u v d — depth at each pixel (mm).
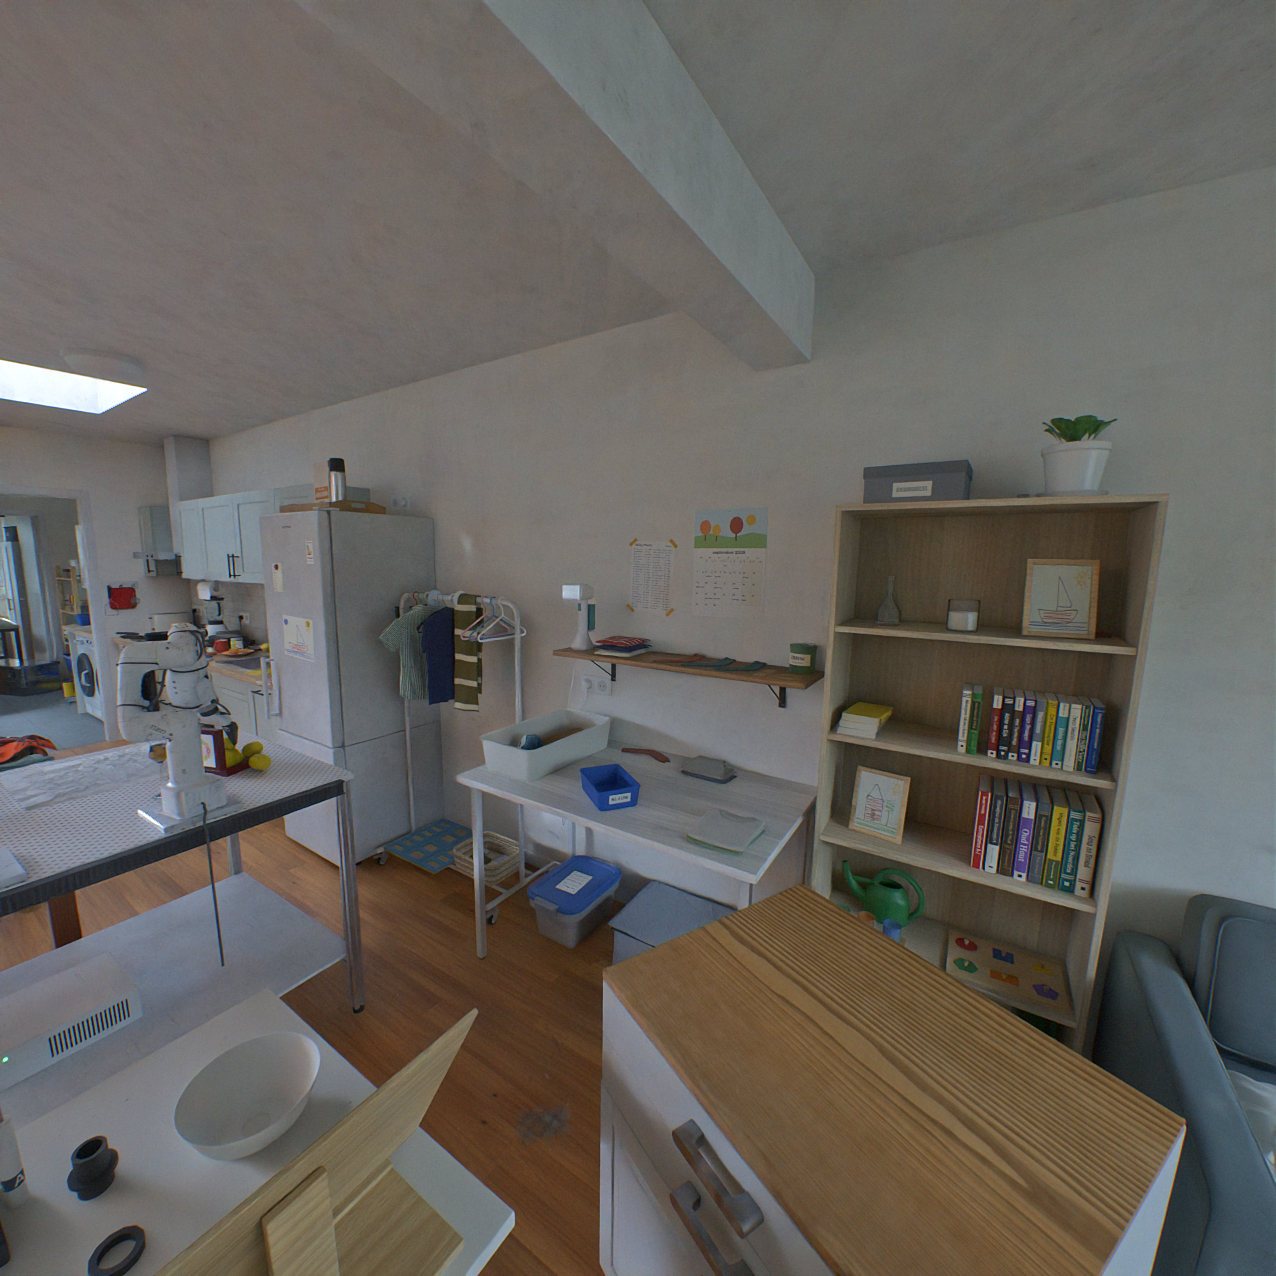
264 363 2740
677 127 1053
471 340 2445
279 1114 840
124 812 1530
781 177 1369
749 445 2045
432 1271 645
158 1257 655
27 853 1304
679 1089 917
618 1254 1157
